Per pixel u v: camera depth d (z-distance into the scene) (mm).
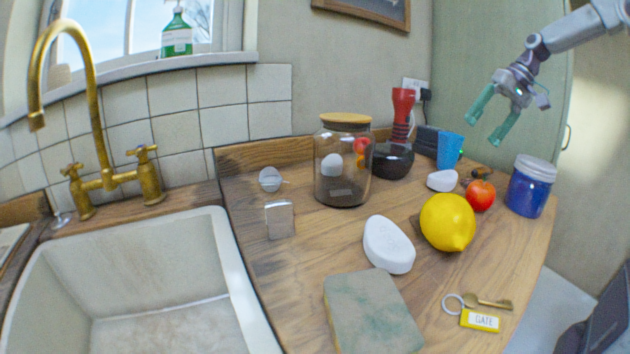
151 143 367
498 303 169
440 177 439
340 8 452
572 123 776
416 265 247
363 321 151
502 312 162
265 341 166
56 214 221
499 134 351
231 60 378
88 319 234
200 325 350
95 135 251
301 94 517
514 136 511
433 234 250
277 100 485
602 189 622
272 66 446
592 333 109
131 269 300
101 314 267
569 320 215
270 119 493
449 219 237
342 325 148
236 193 407
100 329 242
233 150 463
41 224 202
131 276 302
